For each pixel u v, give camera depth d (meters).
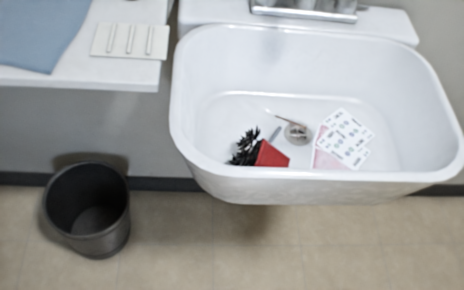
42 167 1.249
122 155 1.210
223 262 1.288
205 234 1.335
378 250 1.384
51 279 1.179
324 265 1.327
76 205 1.262
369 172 0.543
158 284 1.219
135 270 1.233
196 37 0.663
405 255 1.386
